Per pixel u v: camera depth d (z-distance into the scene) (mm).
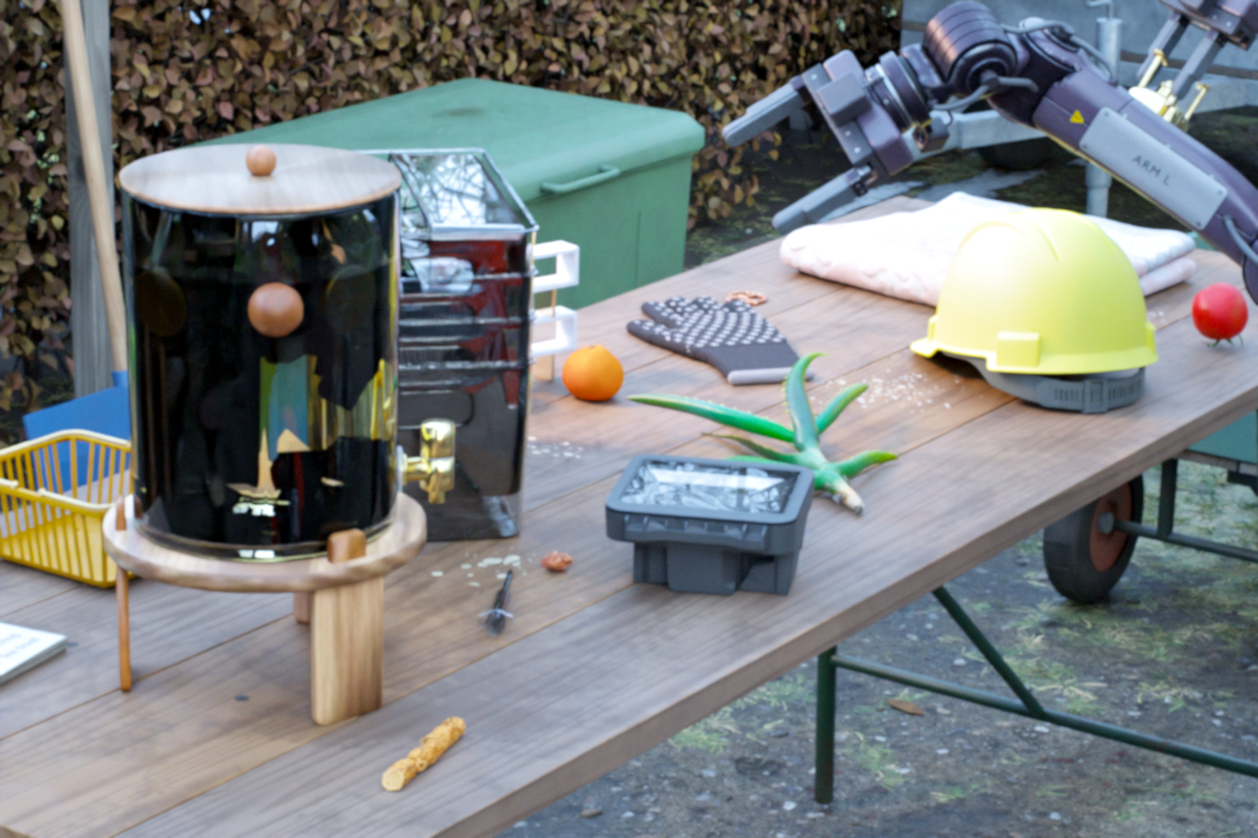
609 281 5292
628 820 4003
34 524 2609
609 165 5185
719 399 3159
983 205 3800
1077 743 4282
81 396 5000
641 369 3251
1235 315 3354
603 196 5218
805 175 7437
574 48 6368
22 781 2243
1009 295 3147
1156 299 3568
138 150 5293
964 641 4629
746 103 7273
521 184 4993
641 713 2392
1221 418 3200
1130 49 6503
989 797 4106
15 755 2285
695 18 6682
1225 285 3372
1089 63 2765
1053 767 4204
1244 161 7717
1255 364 3331
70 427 4692
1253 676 4531
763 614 2596
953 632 4662
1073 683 4486
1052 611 4756
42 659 2453
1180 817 4064
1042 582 4874
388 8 5840
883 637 4635
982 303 3166
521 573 2672
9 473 2685
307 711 2377
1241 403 3236
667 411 3116
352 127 5191
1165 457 3101
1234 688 4485
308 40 5797
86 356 4973
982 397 3191
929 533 2797
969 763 4208
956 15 2723
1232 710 4408
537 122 5268
